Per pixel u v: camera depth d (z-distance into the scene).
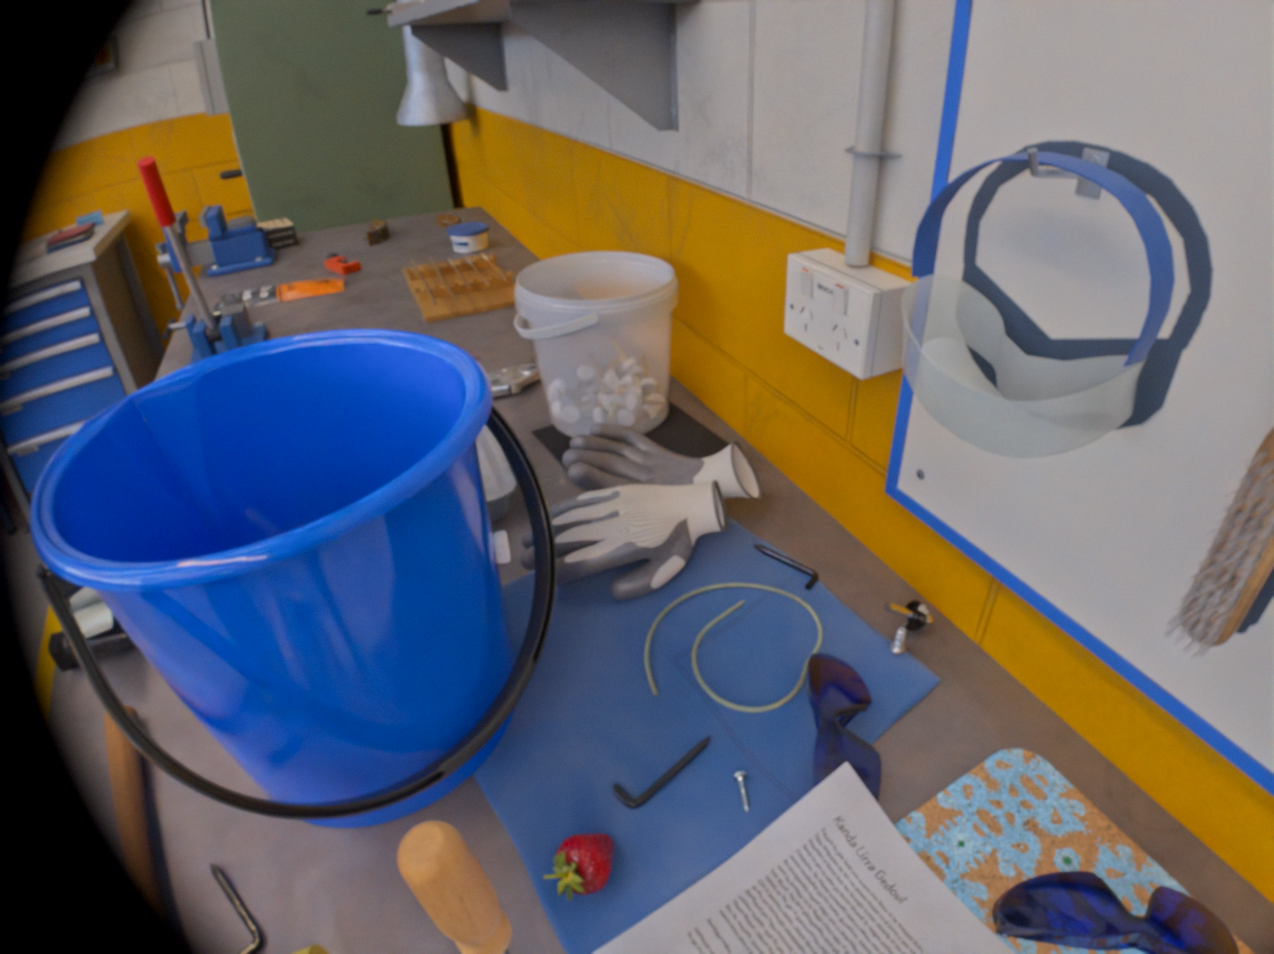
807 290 0.577
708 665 0.557
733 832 0.437
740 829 0.438
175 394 0.419
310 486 0.510
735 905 0.393
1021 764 0.479
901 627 0.561
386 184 2.018
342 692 0.350
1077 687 0.497
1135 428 0.385
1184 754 0.426
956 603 0.595
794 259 0.587
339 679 0.345
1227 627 0.329
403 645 0.367
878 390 0.609
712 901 0.396
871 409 0.625
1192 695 0.392
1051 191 0.389
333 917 0.369
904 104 0.489
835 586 0.642
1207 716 0.386
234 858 0.390
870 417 0.629
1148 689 0.418
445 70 1.613
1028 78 0.379
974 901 0.395
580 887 0.377
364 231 1.726
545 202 1.359
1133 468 0.393
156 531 0.406
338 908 0.374
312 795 0.391
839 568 0.664
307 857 0.400
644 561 0.662
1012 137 0.401
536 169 1.355
